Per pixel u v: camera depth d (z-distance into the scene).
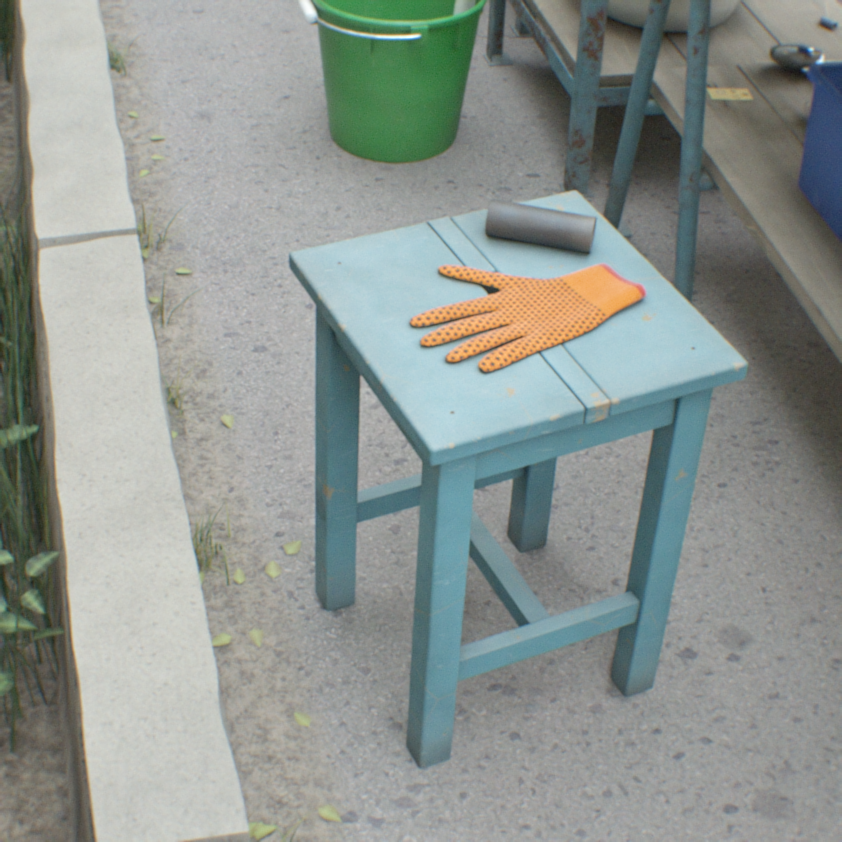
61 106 2.468
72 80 2.535
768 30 2.572
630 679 1.725
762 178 2.078
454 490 1.425
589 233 1.568
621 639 1.717
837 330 1.822
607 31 2.533
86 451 1.848
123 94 2.752
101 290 2.095
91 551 1.722
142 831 1.443
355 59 2.472
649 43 2.188
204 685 1.584
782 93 2.269
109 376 1.956
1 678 2.123
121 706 1.557
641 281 1.559
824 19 2.591
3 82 3.627
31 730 2.195
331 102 2.582
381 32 2.421
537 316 1.499
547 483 1.857
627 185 2.393
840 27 2.599
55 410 1.910
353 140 2.587
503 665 1.622
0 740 2.174
